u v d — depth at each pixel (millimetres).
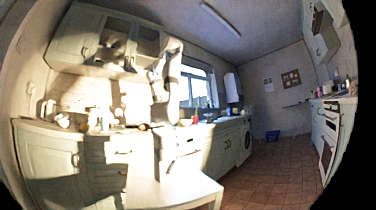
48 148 332
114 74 1063
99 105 1052
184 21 1656
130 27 1167
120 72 1019
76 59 777
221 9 1350
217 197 215
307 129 1085
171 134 393
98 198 366
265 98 2387
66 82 902
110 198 406
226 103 2406
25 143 229
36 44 478
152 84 835
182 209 186
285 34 1502
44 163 271
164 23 1700
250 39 1948
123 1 1221
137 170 406
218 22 1622
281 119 1850
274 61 2232
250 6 1172
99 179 434
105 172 473
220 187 236
